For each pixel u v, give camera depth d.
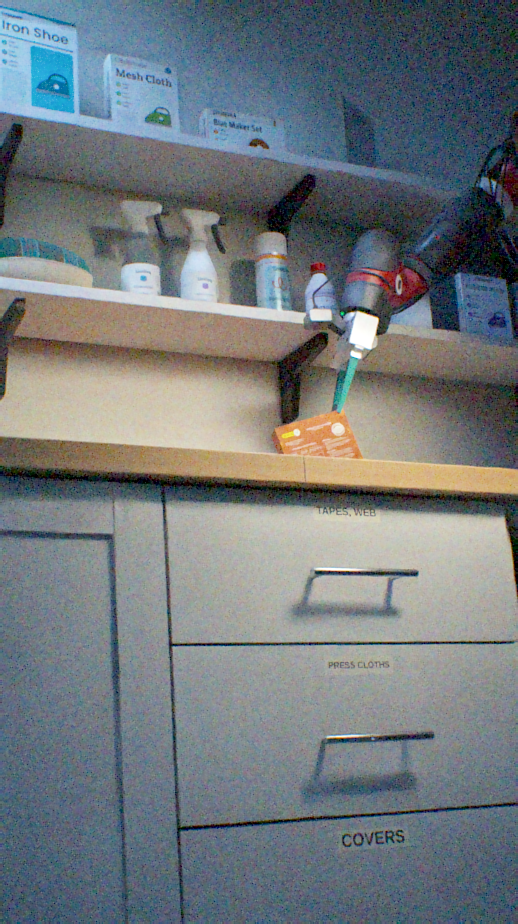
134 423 2.378
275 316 2.321
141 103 2.426
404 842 1.700
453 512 1.875
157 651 1.620
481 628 1.843
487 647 1.839
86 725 1.563
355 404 2.605
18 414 2.283
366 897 1.656
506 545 1.901
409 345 2.495
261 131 2.537
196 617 1.655
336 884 1.643
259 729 1.652
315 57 2.797
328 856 1.648
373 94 2.842
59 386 2.332
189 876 1.562
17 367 2.306
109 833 1.541
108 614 1.613
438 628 1.811
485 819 1.764
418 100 2.895
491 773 1.787
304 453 2.153
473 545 1.875
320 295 2.468
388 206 2.634
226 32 2.708
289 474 1.735
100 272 2.429
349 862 1.659
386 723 1.735
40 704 1.546
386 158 2.810
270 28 2.763
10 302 2.161
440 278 2.442
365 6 2.899
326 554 1.763
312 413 2.554
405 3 2.956
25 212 2.393
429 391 2.695
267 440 2.493
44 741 1.536
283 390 2.516
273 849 1.618
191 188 2.503
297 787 1.654
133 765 1.568
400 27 2.930
